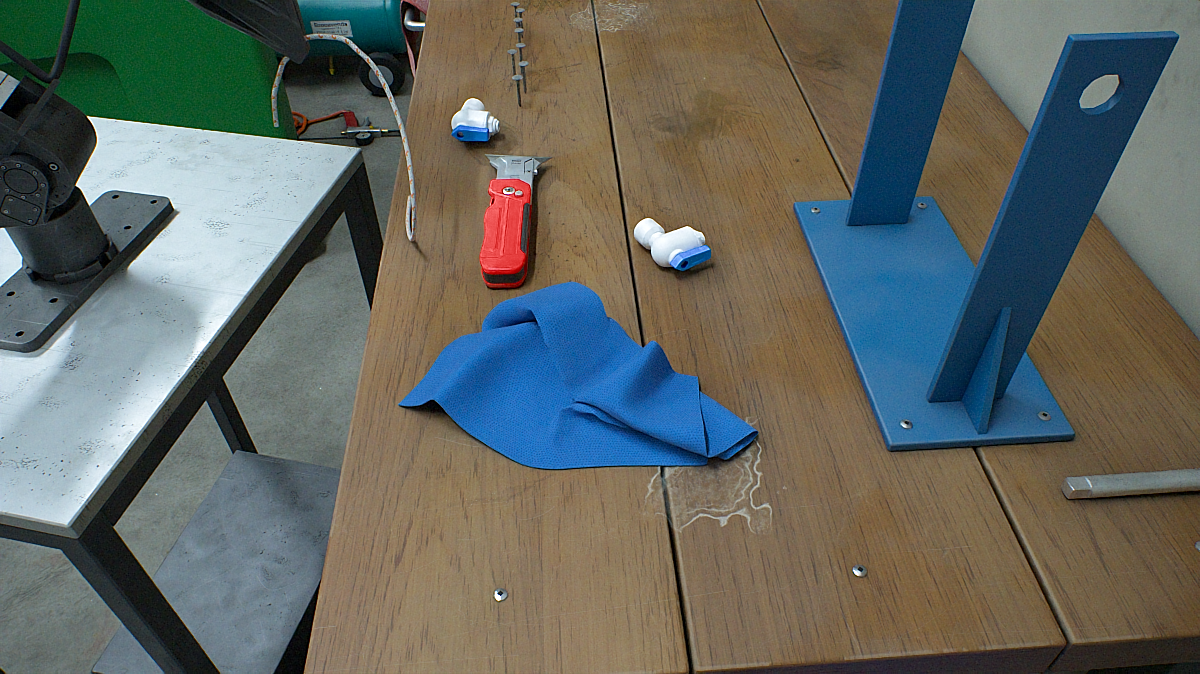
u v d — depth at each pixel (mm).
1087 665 458
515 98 848
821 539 483
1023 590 460
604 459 522
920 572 468
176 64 1606
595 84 869
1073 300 630
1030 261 466
